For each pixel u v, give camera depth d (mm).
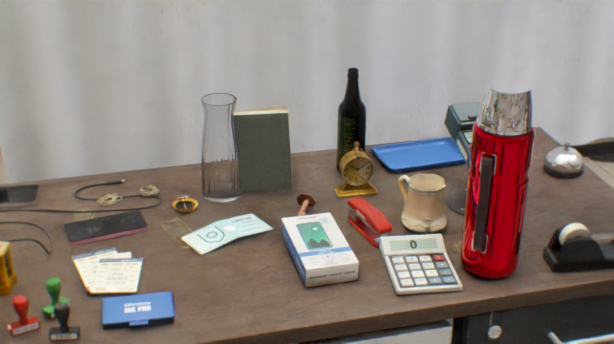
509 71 2145
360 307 1523
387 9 1995
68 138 1919
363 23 1990
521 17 2094
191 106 1960
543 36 2143
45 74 1838
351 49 2018
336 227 1676
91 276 1575
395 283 1565
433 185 1745
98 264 1608
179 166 1974
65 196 1848
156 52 1891
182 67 1916
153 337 1444
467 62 2114
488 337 1594
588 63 2198
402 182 1922
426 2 2016
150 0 1842
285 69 1993
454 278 1579
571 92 2229
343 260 1577
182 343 1431
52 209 1793
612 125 2319
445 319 1573
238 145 1812
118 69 1881
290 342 1480
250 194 1867
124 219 1751
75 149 1938
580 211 1822
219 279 1591
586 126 2276
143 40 1876
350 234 1732
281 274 1608
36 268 1614
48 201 1829
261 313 1504
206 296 1545
